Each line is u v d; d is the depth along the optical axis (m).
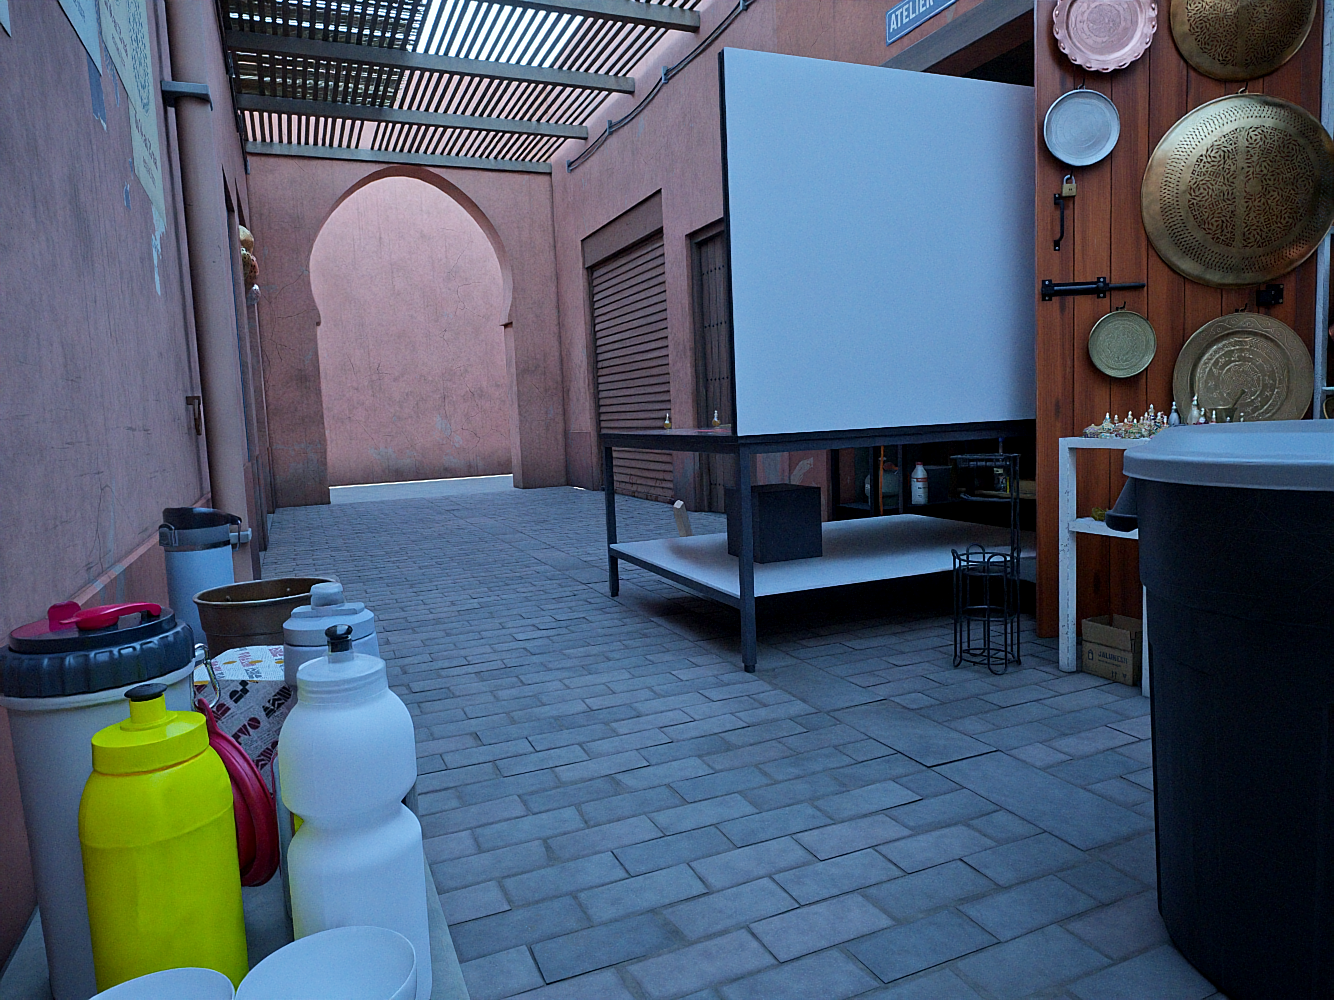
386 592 4.064
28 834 0.532
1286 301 2.595
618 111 7.542
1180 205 2.525
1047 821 1.600
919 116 2.657
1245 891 1.073
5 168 0.801
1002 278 2.823
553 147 9.344
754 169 2.459
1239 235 2.564
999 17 3.573
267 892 0.666
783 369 2.540
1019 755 1.901
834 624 3.118
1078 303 2.624
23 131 0.871
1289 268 2.550
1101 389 2.646
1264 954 1.062
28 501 0.786
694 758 1.965
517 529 6.153
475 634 3.188
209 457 2.193
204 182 2.133
